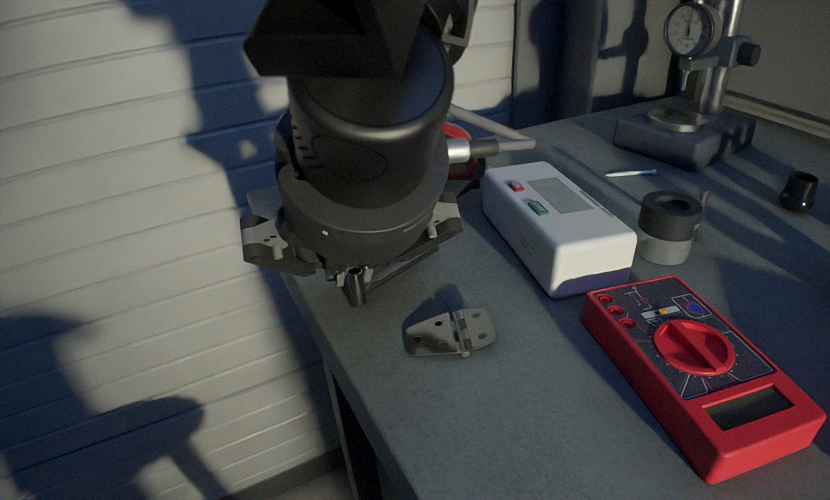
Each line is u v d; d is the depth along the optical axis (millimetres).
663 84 814
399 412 268
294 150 209
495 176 421
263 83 699
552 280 338
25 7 511
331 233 200
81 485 844
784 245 399
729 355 261
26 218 616
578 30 850
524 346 309
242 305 849
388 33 119
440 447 249
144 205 692
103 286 712
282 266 287
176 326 804
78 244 667
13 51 525
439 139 216
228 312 844
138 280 737
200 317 819
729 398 238
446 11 168
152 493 937
